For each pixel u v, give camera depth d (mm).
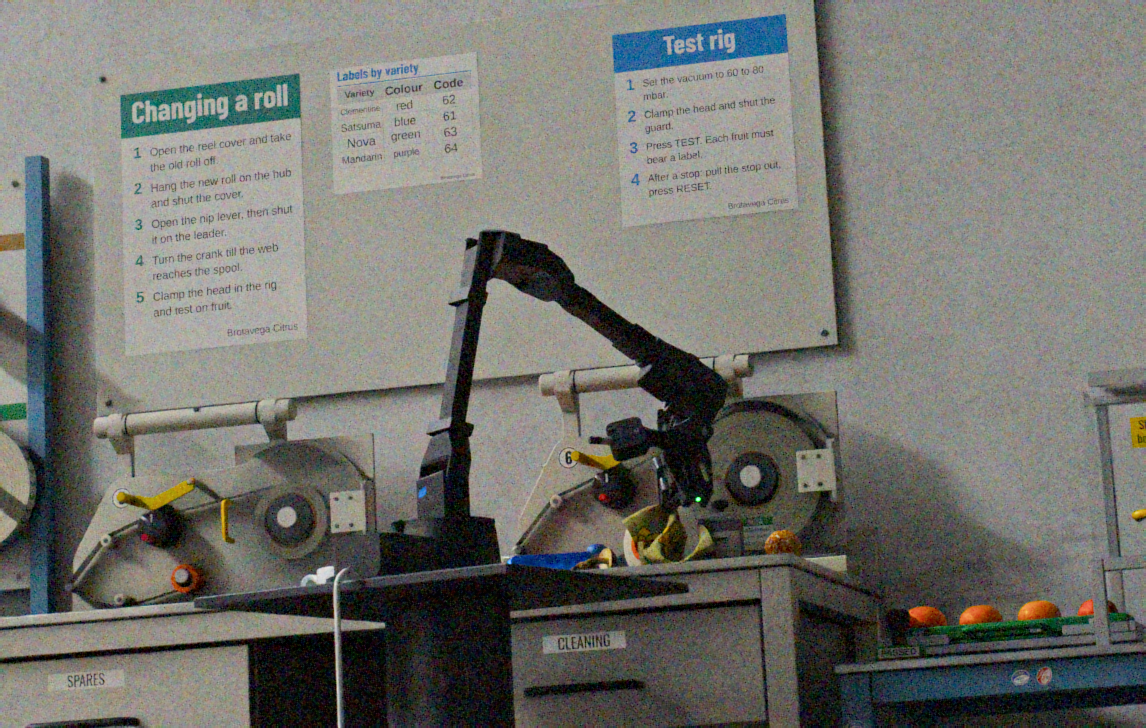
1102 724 4648
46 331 5150
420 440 4998
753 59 4970
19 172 5219
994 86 4881
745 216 4922
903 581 4763
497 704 3907
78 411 5153
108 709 4399
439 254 5035
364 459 4908
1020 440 4762
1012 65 4881
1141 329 4750
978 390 4793
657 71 5005
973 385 4796
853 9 4963
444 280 5024
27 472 5059
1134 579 4678
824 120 4938
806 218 4897
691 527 4750
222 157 5162
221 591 4915
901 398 4820
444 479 3971
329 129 5125
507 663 3940
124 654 4410
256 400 5064
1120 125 4820
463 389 4035
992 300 4815
